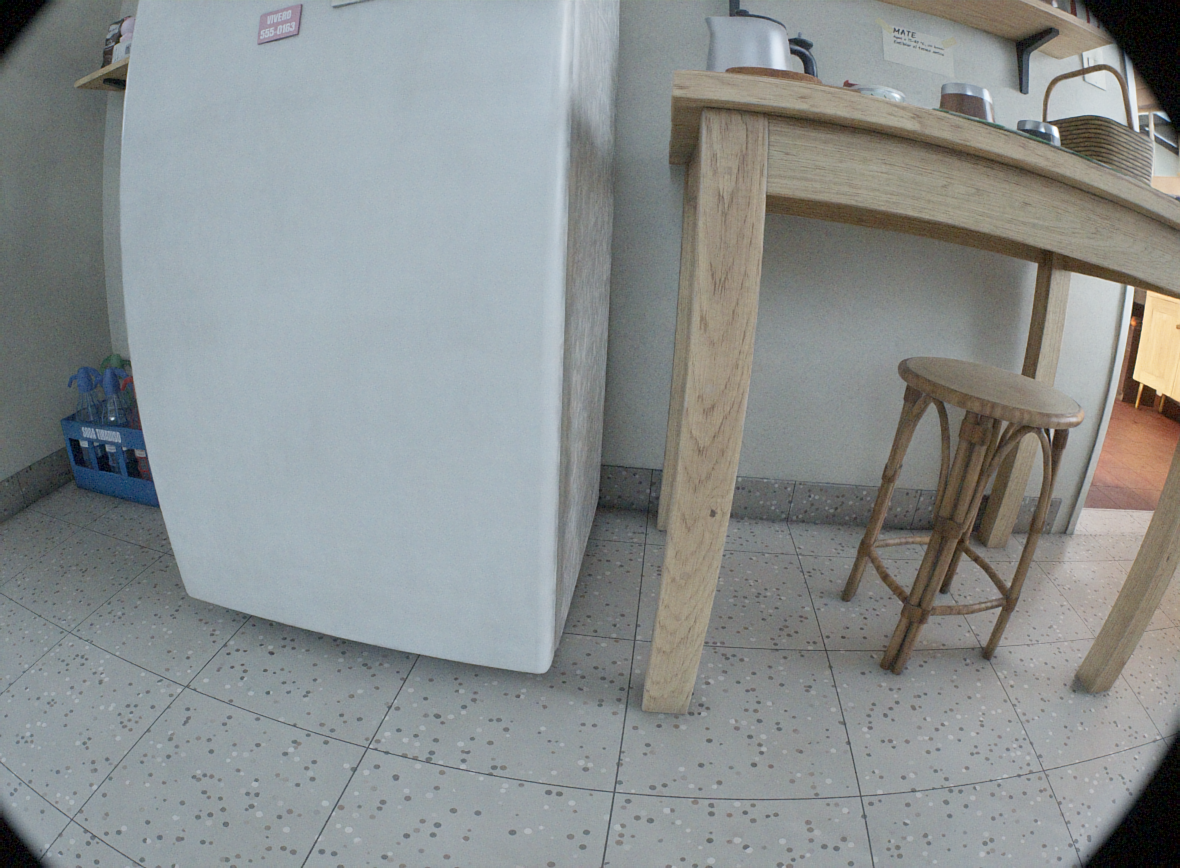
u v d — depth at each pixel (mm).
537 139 495
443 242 543
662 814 569
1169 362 2074
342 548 694
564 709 738
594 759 654
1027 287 973
